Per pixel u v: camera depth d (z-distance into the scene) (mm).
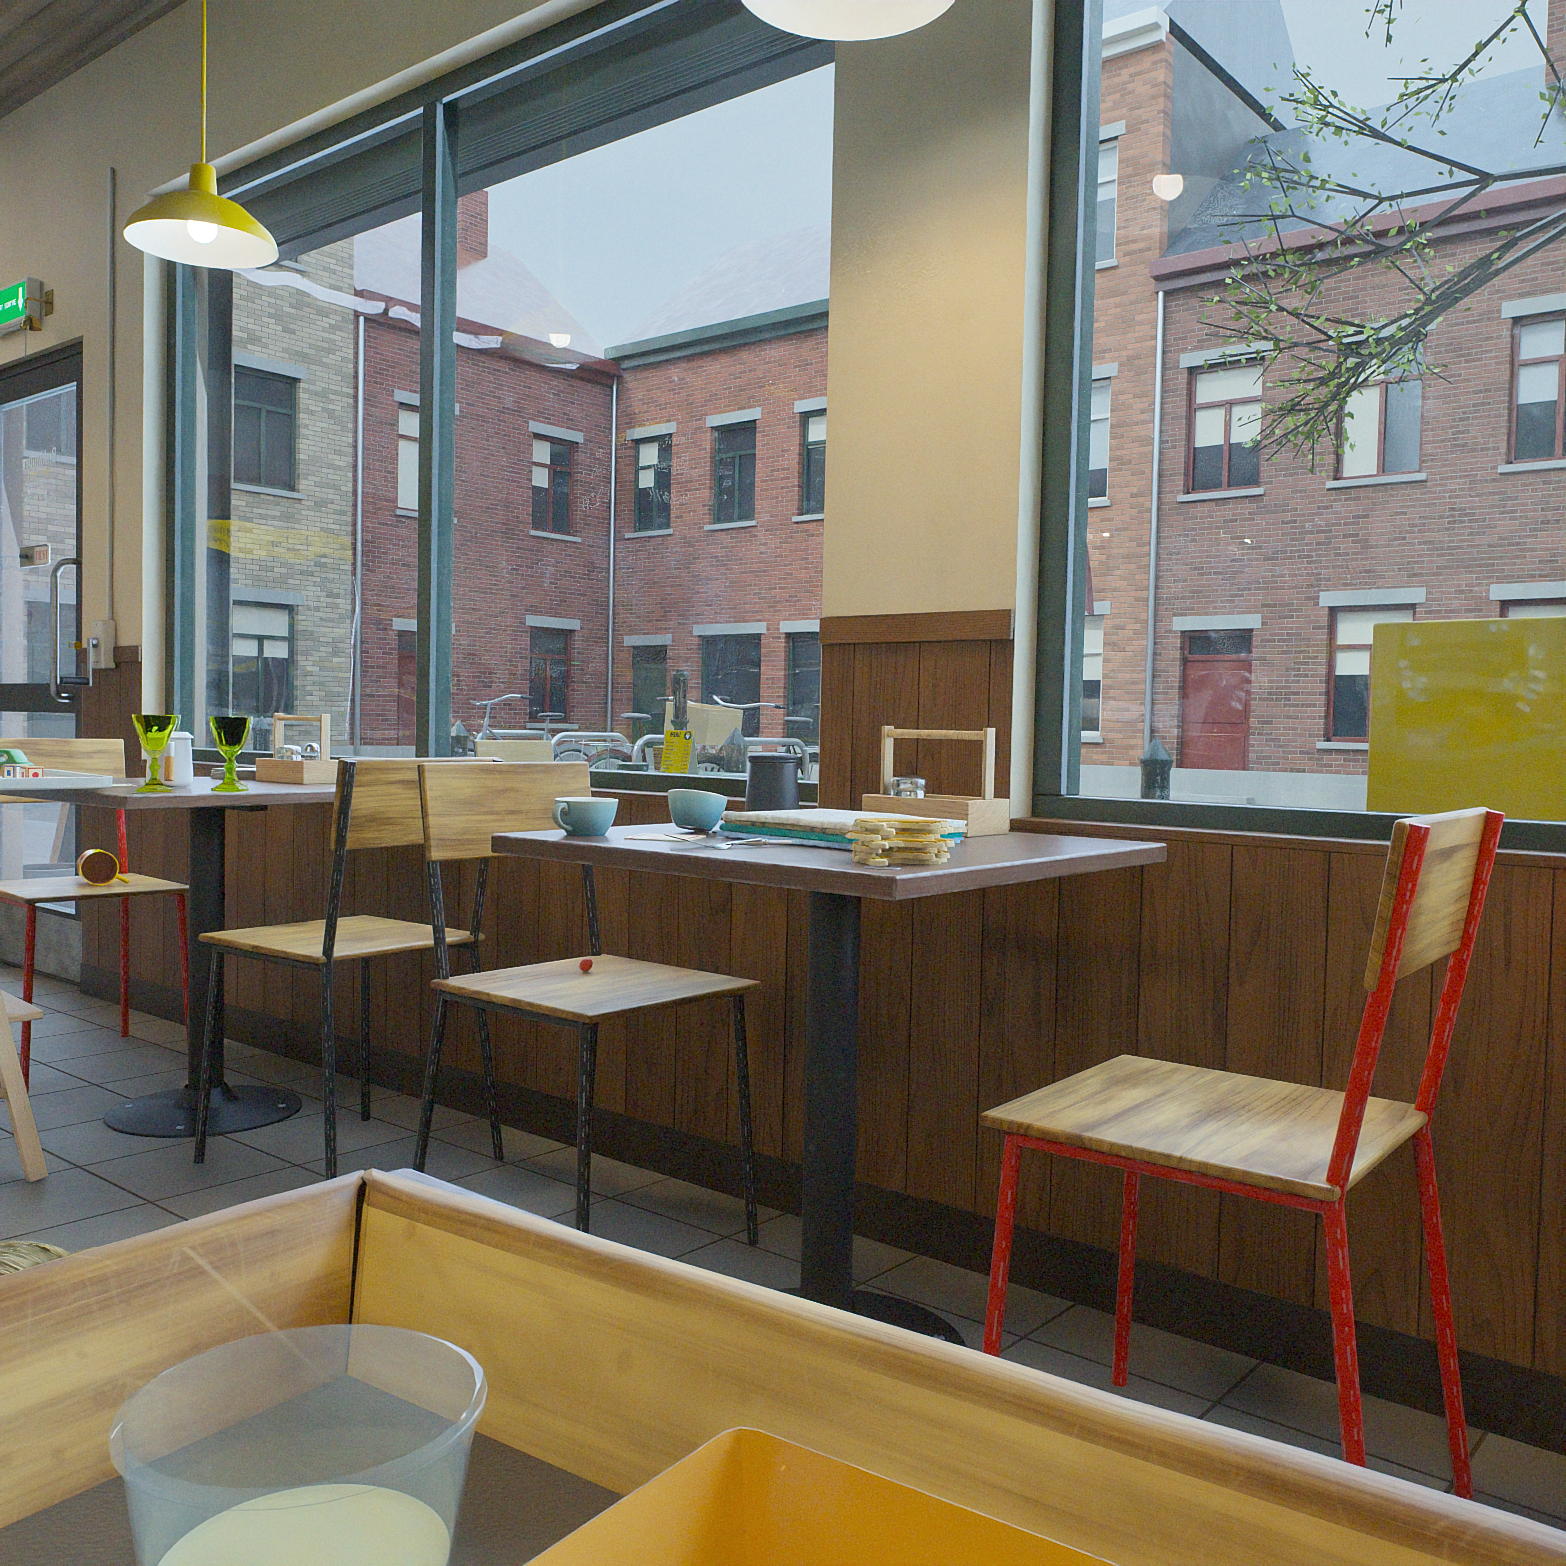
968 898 2346
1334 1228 1378
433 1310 322
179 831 4066
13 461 5154
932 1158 2400
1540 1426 1800
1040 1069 2263
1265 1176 1406
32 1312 281
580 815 1950
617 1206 2625
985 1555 210
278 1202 336
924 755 2398
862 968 2490
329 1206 342
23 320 4459
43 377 4677
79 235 4417
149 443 4185
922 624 2382
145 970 4212
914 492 2403
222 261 3258
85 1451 278
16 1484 267
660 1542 217
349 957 2601
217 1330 308
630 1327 294
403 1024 3376
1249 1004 2040
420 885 3324
